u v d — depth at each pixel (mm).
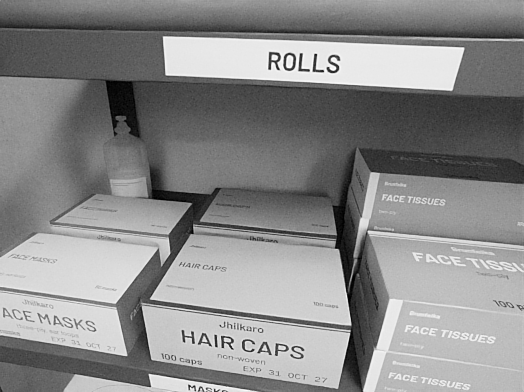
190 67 187
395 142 633
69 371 341
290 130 655
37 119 732
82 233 441
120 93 659
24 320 334
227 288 309
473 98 578
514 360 261
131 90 653
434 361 274
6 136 764
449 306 249
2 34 197
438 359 273
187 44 182
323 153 665
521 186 336
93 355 333
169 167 733
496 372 269
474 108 585
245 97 640
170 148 712
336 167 673
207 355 313
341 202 705
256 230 423
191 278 321
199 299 294
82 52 194
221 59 183
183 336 306
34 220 865
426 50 166
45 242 392
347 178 680
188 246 374
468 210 356
